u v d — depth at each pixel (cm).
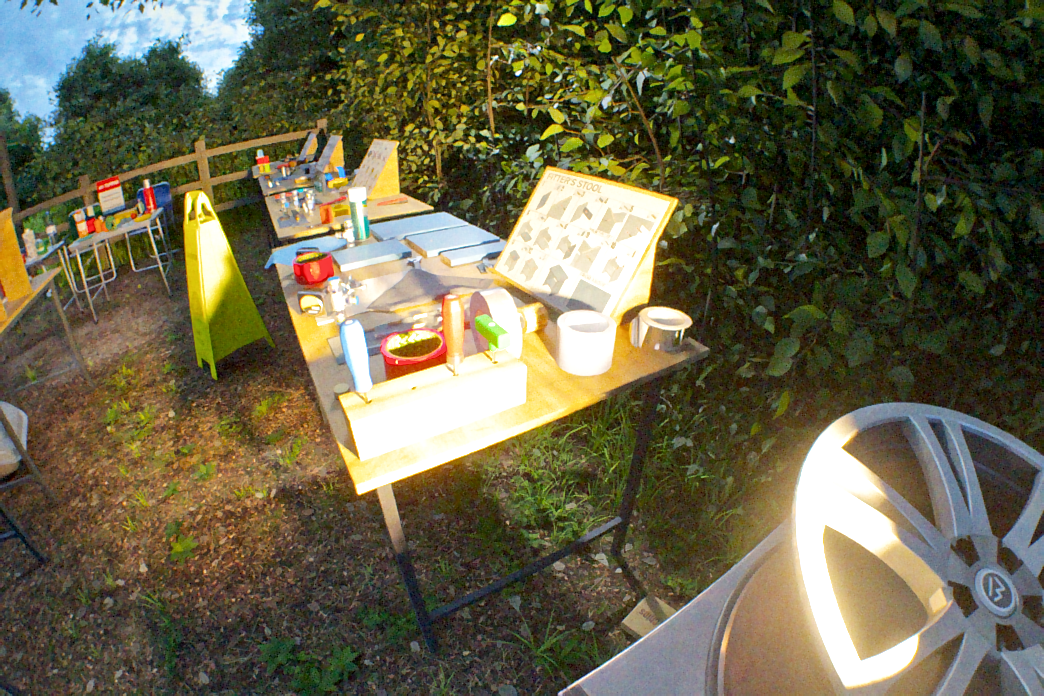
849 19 65.6
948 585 27.2
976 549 29.7
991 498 38.6
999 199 55.8
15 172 1053.1
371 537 138.8
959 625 23.0
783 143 140.6
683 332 87.7
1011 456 37.0
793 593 35.6
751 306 154.1
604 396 78.4
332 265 123.4
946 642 21.6
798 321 94.5
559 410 73.7
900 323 86.5
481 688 99.0
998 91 76.3
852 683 19.8
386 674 100.4
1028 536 27.8
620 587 125.3
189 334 256.6
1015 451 36.4
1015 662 18.4
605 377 81.7
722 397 192.9
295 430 182.1
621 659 44.5
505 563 131.9
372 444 62.5
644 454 112.4
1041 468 33.1
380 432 62.4
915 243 73.8
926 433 40.3
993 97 83.3
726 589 51.5
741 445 149.4
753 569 52.3
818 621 24.0
